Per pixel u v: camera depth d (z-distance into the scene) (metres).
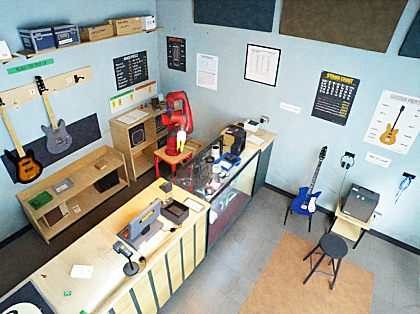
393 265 2.734
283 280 2.620
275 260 2.829
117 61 3.315
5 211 2.724
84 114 3.210
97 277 1.652
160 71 4.059
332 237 2.433
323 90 2.696
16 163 2.560
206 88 3.675
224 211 3.248
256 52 2.952
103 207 3.460
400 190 2.646
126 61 3.439
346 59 2.405
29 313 1.384
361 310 2.327
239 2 2.726
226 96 3.534
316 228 3.213
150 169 4.155
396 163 2.551
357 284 2.551
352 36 2.232
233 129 3.295
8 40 2.196
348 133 2.741
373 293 2.469
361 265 2.743
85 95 3.120
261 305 2.398
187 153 3.163
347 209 2.808
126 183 3.773
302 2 2.349
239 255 2.893
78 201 3.428
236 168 3.430
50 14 2.407
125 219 2.096
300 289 2.528
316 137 3.009
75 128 3.152
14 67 2.315
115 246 1.602
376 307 2.352
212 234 2.946
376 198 2.572
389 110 2.369
